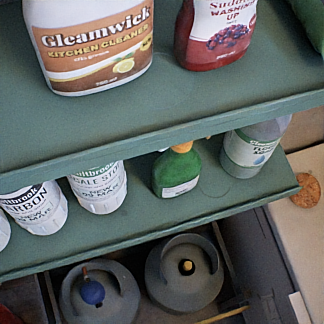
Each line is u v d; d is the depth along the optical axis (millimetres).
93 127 377
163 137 371
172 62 409
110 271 1379
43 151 367
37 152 366
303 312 1042
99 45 329
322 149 1216
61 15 289
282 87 401
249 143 623
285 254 1105
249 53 417
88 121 380
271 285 1297
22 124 377
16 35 420
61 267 1744
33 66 403
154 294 1478
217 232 1577
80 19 296
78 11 290
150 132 377
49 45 315
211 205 728
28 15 293
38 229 637
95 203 639
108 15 303
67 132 375
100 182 564
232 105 391
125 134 375
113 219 713
